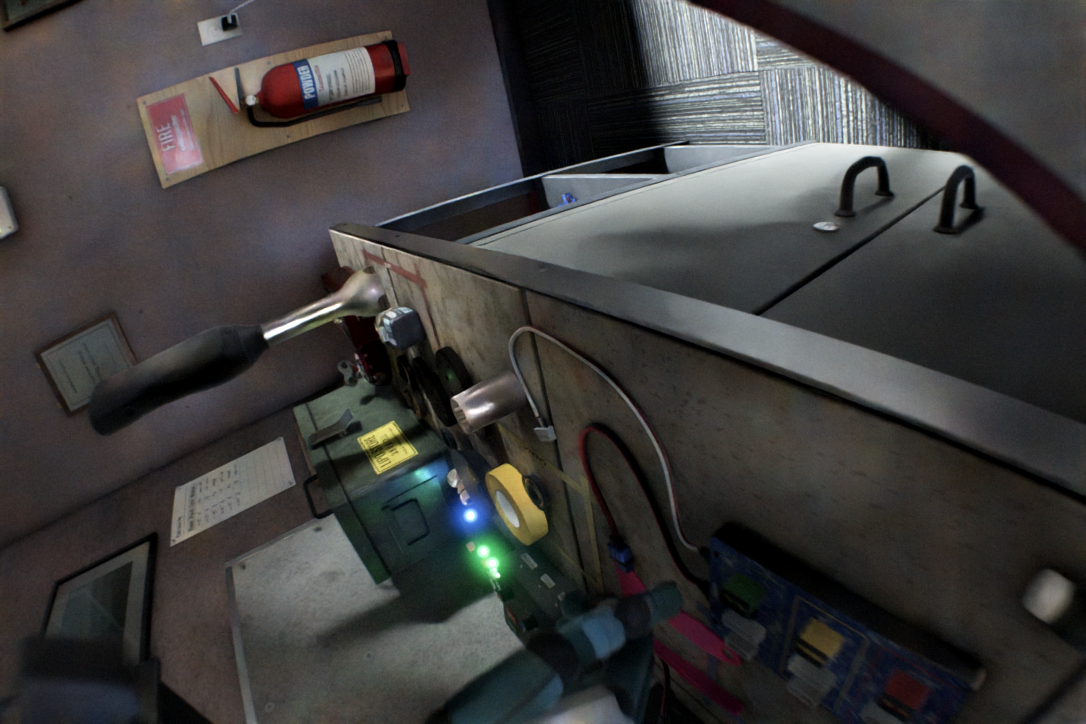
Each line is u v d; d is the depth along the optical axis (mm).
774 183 531
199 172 1108
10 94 741
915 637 128
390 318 497
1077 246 84
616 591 362
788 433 163
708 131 1091
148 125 989
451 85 1432
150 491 1145
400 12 1265
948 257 261
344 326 685
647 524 278
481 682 145
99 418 441
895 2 99
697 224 418
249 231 1244
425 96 1401
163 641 684
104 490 1164
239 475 1138
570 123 1496
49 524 1064
